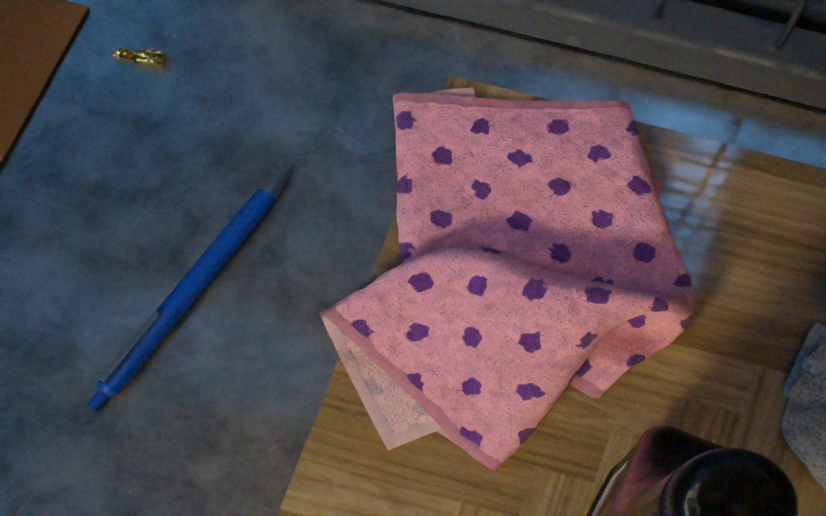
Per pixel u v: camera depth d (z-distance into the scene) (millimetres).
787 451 552
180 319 575
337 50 619
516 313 537
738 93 612
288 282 581
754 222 587
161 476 552
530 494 547
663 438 443
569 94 611
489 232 580
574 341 533
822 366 539
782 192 592
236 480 552
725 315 573
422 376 554
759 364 565
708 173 595
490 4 599
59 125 606
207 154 601
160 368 568
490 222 582
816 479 541
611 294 532
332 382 563
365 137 604
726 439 554
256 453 555
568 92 611
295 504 545
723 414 558
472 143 595
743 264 580
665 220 575
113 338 572
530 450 553
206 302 578
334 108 609
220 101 610
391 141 603
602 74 615
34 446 556
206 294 579
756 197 591
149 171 598
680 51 592
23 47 617
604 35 598
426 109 598
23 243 587
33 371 567
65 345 571
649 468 427
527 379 539
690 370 564
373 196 594
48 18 622
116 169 599
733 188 592
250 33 622
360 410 559
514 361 540
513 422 544
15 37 618
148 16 625
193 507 548
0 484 551
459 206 585
